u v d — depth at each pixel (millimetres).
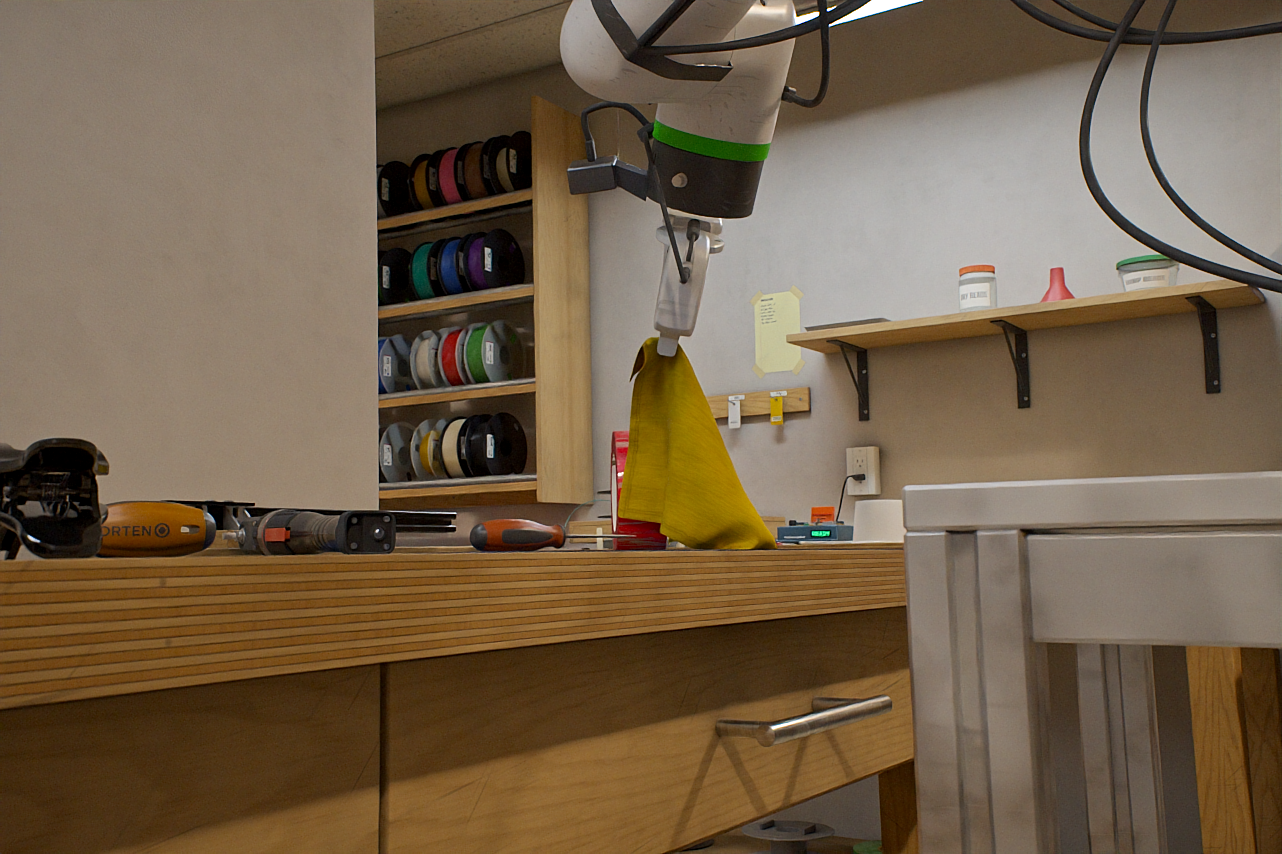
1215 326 2782
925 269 3131
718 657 729
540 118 3507
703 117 1094
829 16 936
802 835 2805
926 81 3164
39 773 384
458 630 496
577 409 3565
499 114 3877
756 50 1061
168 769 420
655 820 662
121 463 1312
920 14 3184
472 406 3863
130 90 1354
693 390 1205
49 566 357
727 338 3410
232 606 407
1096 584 434
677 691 689
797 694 811
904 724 958
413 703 516
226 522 1070
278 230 1506
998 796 441
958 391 3068
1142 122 786
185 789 425
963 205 3092
